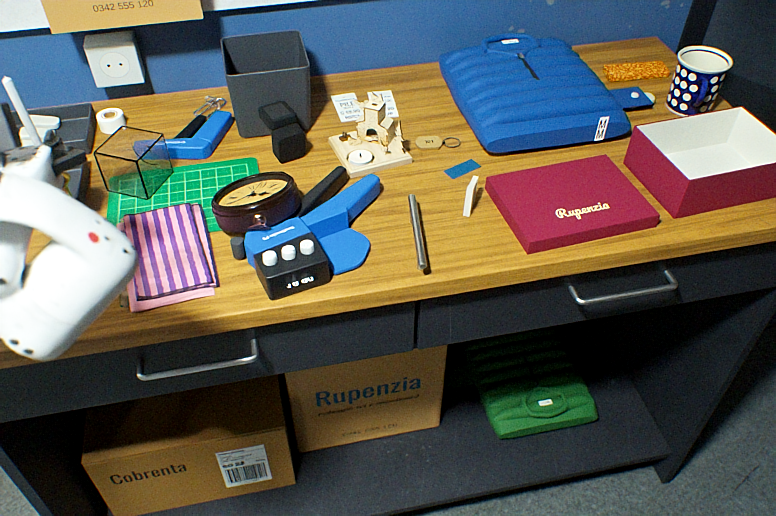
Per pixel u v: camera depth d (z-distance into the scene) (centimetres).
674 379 157.5
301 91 116.5
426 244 101.8
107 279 59.8
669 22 145.4
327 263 93.7
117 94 131.1
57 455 128.9
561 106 115.0
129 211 107.4
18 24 116.5
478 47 129.4
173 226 103.5
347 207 102.5
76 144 116.7
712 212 106.2
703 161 115.0
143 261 98.6
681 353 153.0
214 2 120.7
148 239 101.7
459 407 172.8
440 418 170.6
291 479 156.8
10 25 116.3
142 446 138.1
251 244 96.2
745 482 170.5
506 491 169.5
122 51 121.1
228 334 98.2
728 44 328.6
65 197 59.6
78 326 61.8
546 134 114.4
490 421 165.9
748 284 116.8
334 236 102.2
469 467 161.1
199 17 114.4
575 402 165.6
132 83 125.6
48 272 59.1
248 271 98.3
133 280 95.8
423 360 148.3
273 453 147.5
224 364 97.1
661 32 146.8
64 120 125.6
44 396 99.3
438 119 125.2
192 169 114.9
